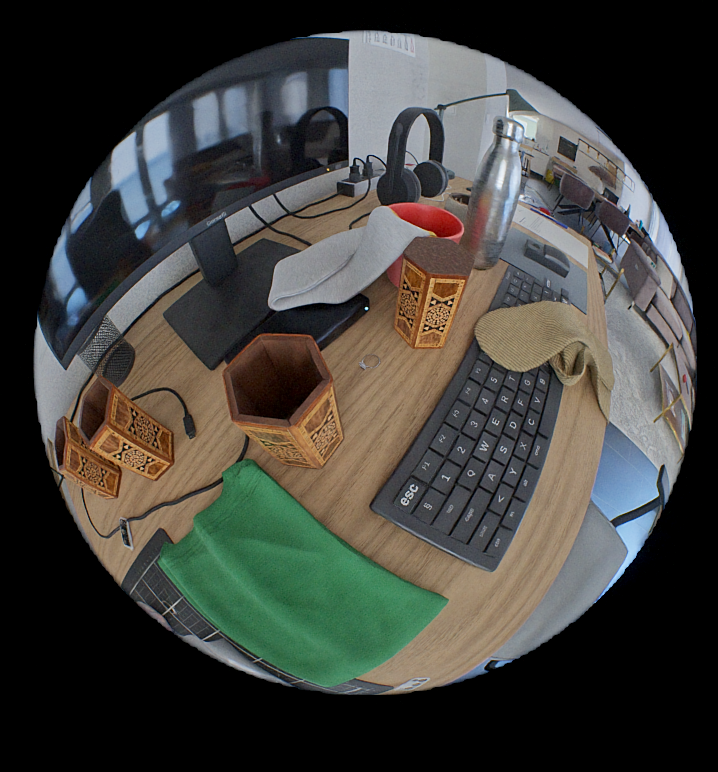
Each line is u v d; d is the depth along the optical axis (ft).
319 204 1.735
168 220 0.635
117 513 0.509
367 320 1.037
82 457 0.400
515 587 0.466
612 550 0.871
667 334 3.736
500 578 0.498
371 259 0.936
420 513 0.593
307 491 0.676
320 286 0.966
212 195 0.733
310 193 1.865
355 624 0.419
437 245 0.762
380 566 0.537
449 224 1.013
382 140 2.035
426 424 0.753
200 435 0.750
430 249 0.745
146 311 1.095
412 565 0.554
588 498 0.596
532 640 0.535
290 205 1.787
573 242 1.726
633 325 4.601
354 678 0.273
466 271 0.687
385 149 2.165
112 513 0.499
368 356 0.939
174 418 0.776
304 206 1.722
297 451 0.551
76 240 0.289
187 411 0.781
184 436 0.742
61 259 0.243
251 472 0.651
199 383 0.863
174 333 1.007
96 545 0.322
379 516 0.640
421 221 1.094
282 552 0.540
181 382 0.862
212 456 0.713
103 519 0.458
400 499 0.616
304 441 0.500
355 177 1.739
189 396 0.830
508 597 0.448
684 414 2.241
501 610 0.422
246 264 1.216
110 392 0.445
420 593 0.456
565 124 8.462
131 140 0.232
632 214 8.065
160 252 0.681
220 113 0.479
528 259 1.378
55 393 0.619
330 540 0.543
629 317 4.806
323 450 0.639
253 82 0.440
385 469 0.718
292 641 0.361
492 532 0.547
